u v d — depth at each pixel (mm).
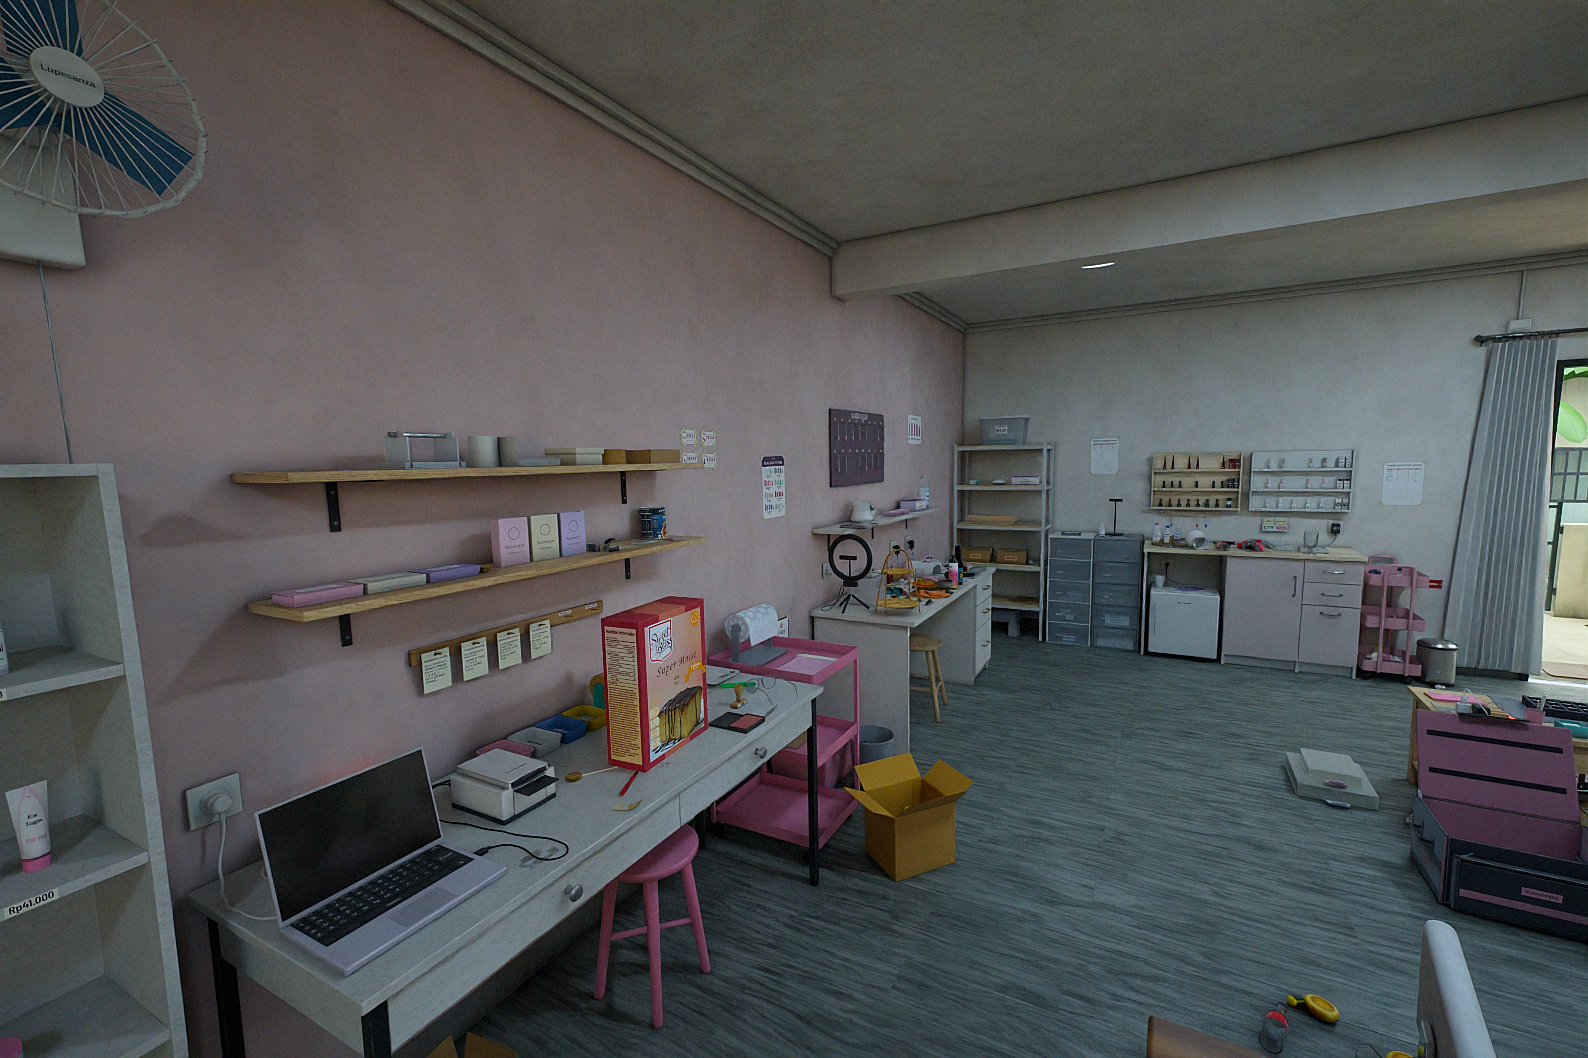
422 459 1731
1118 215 3028
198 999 1381
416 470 1494
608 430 2294
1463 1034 897
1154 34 1913
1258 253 4073
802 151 2575
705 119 2322
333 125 1528
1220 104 2308
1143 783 3246
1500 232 3818
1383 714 4047
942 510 5750
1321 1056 1798
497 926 1295
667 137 2427
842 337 3880
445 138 1755
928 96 2203
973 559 5930
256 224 1409
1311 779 3269
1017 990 2017
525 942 1355
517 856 1434
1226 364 5186
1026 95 2212
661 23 1815
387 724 1681
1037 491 5948
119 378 1239
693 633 1989
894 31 1866
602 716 2095
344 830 1315
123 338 1242
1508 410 4436
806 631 3633
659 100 2197
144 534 1276
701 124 2356
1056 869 2590
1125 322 5478
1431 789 2616
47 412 1165
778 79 2087
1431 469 4698
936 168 2752
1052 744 3689
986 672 4914
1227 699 4315
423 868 1369
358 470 1466
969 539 6287
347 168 1555
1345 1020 1909
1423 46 2019
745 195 2914
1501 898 2273
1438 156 2524
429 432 1744
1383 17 1877
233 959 1333
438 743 1801
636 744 1800
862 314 4115
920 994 2007
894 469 4703
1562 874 2224
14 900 977
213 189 1347
